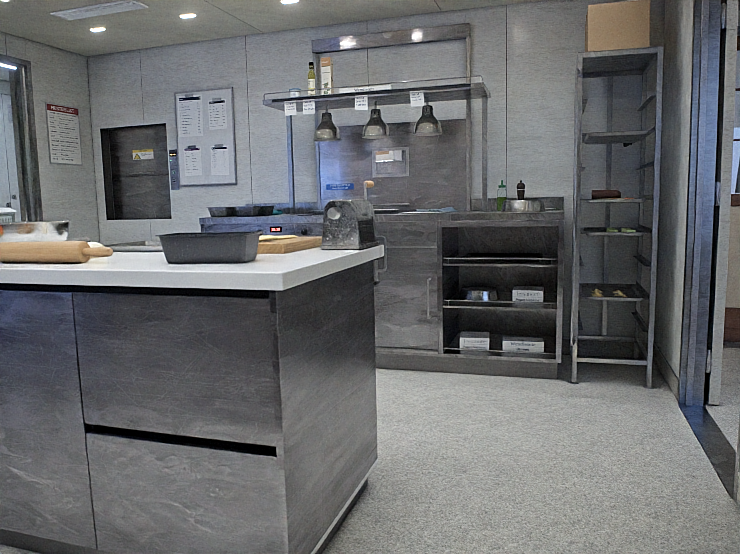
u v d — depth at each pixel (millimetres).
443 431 2589
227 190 4382
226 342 1389
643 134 2979
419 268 3433
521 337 3515
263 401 1379
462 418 2738
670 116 3191
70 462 1588
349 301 1802
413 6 3634
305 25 3978
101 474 1560
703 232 2707
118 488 1549
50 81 4273
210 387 1419
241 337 1375
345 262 1673
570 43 3555
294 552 1446
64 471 1600
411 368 3530
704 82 2613
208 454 1446
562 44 3569
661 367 3332
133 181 4749
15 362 1602
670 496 1964
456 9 3708
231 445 1464
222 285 1337
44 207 4254
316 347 1560
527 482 2100
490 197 3818
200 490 1468
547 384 3202
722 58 2651
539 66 3625
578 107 3021
